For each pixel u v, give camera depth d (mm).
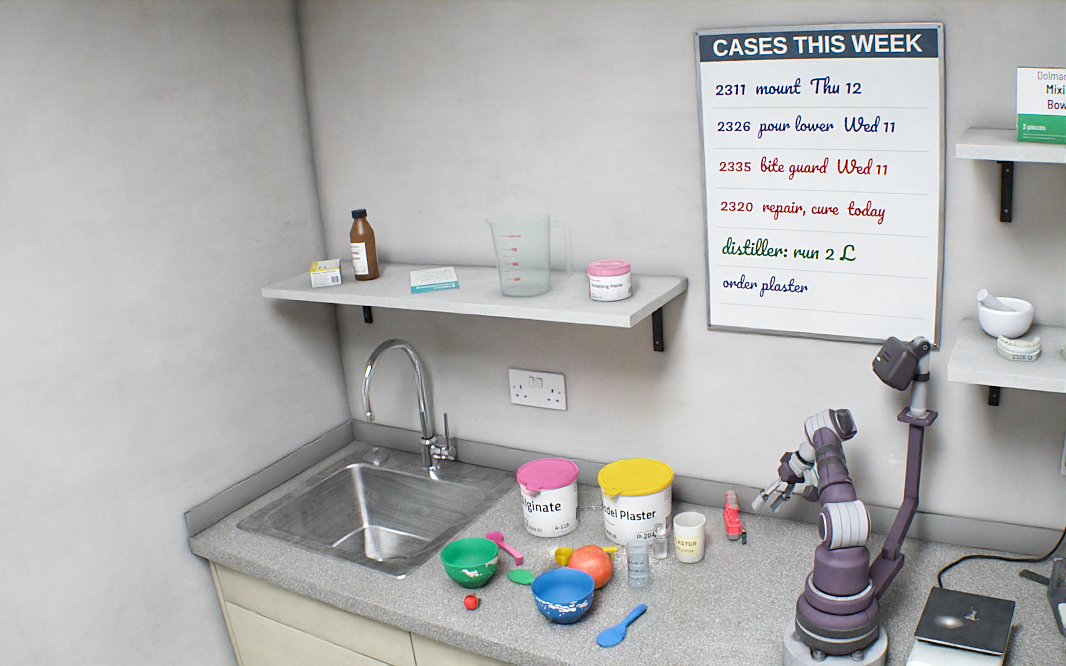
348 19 1997
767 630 1466
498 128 1889
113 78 1649
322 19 2035
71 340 1634
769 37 1534
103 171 1660
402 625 1621
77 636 1672
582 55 1740
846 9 1459
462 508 2114
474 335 2094
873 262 1568
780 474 1634
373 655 1767
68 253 1610
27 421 1558
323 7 2022
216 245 1941
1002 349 1320
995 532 1593
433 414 2238
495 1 1796
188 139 1838
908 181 1491
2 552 1517
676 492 1935
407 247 2115
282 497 2090
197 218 1885
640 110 1716
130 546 1790
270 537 1905
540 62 1790
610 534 1800
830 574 1278
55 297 1594
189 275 1882
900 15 1416
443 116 1949
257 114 2002
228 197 1956
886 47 1436
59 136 1560
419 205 2058
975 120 1408
